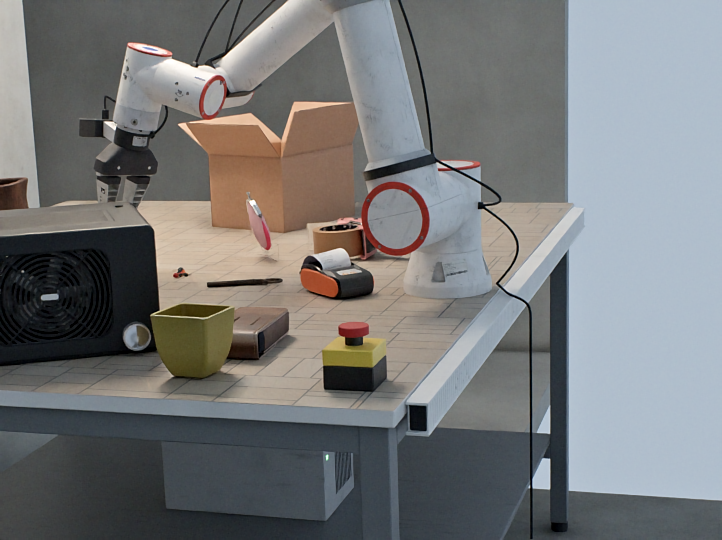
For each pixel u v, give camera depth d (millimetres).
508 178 5036
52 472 3291
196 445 2965
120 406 1857
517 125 4982
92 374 1968
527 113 4962
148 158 2550
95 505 3063
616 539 3357
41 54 5478
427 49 5017
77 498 3112
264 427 1808
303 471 2899
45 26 5446
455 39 4979
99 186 2529
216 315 1897
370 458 1771
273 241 2948
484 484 3083
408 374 1895
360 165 5191
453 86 5019
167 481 3007
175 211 3418
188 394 1848
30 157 3912
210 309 1960
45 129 5548
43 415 1910
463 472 3164
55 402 1887
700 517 3469
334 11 2201
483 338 2115
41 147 5571
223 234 3061
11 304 2017
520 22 4897
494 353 5150
